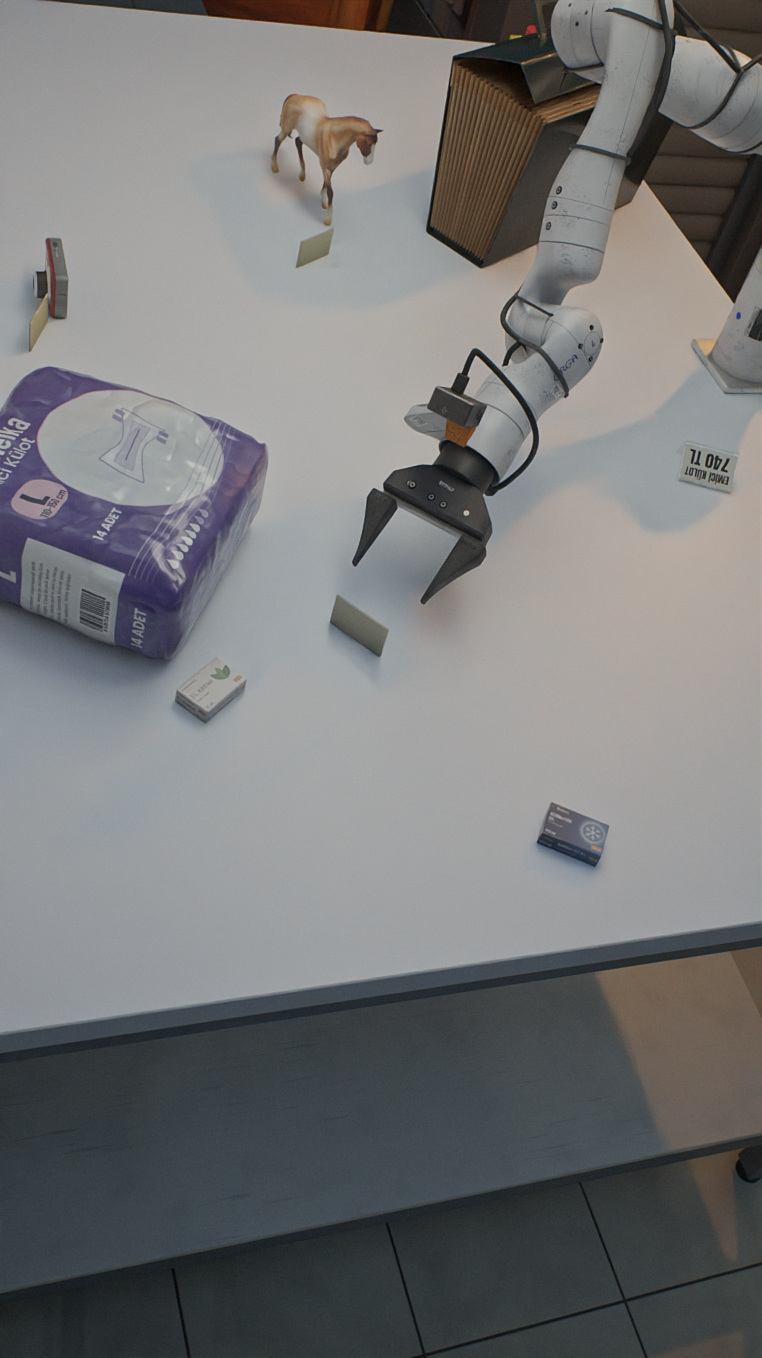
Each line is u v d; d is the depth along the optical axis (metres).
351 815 1.182
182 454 1.273
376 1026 1.765
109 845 1.110
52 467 1.229
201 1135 1.620
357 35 2.293
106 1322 1.674
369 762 1.227
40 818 1.114
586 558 1.485
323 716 1.252
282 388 1.579
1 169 1.775
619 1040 1.826
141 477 1.240
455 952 1.110
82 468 1.238
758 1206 1.955
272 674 1.274
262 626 1.314
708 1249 1.896
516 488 1.543
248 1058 1.698
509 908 1.150
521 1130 1.709
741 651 1.434
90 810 1.130
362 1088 1.703
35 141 1.841
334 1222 1.587
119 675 1.235
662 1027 1.853
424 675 1.314
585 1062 1.793
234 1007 1.050
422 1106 1.703
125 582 1.170
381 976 1.080
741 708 1.375
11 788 1.128
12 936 1.037
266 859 1.133
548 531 1.503
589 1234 1.875
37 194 1.752
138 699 1.221
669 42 1.297
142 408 1.308
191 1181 1.581
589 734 1.307
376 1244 1.806
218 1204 1.569
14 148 1.817
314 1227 1.582
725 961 1.949
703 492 1.613
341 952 1.088
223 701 1.223
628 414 1.691
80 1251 1.503
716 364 1.795
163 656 1.229
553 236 1.356
